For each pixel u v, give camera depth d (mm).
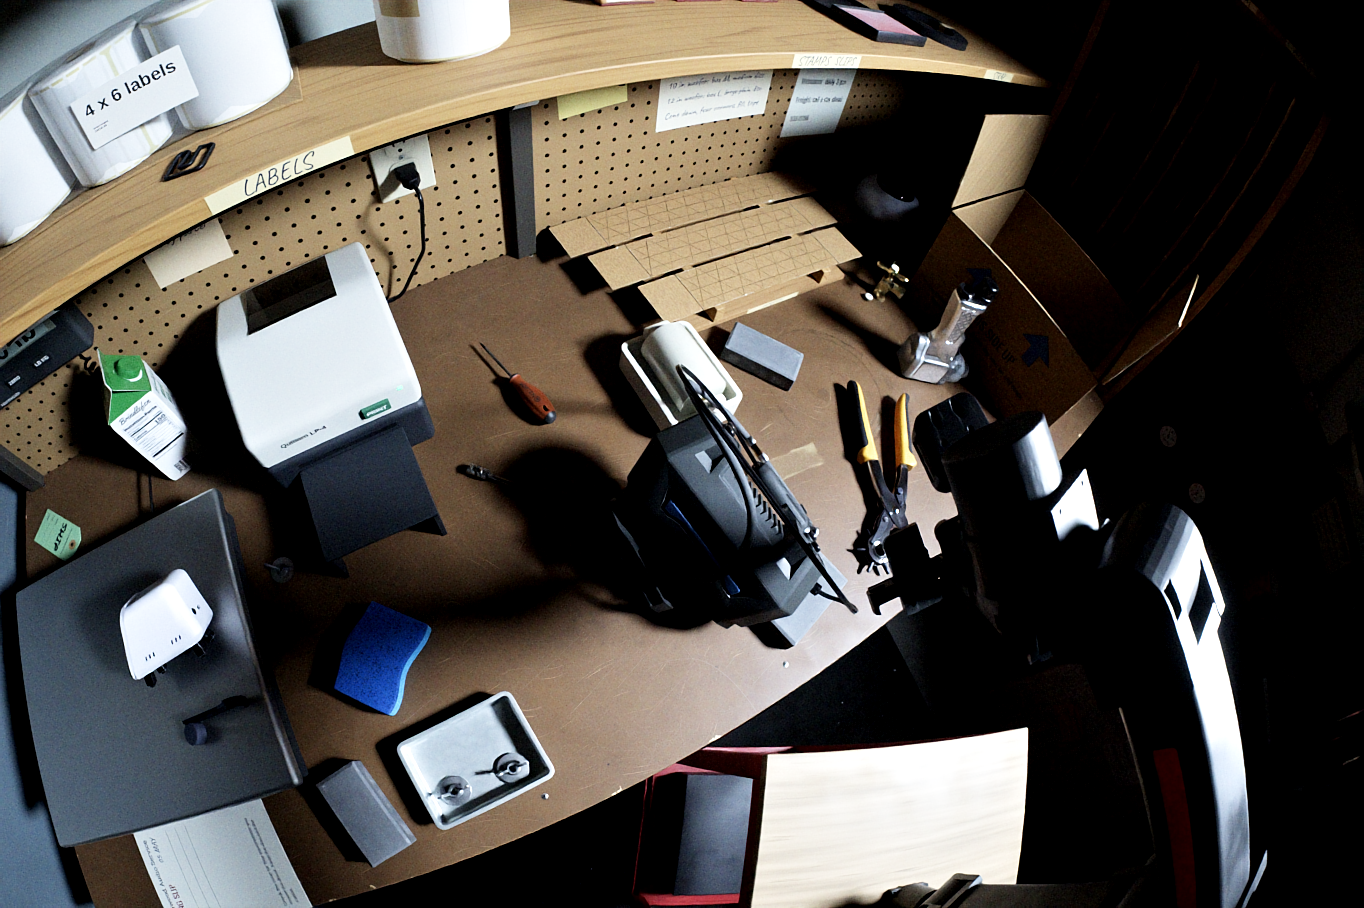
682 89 637
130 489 651
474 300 756
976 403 262
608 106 628
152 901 422
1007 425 211
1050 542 175
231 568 529
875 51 386
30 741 557
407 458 587
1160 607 113
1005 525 195
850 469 629
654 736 514
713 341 714
